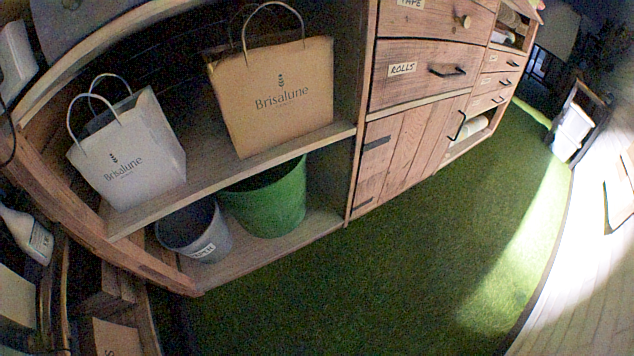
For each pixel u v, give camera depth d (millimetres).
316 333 556
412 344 515
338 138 416
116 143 215
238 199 477
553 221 704
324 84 344
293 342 539
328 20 324
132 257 327
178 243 577
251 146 357
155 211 302
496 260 647
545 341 250
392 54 319
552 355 181
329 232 760
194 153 389
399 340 521
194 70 689
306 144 389
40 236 189
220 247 590
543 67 3780
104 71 393
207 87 569
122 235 281
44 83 71
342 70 373
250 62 251
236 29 624
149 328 435
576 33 810
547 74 2511
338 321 585
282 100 321
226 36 658
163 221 539
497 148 1074
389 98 401
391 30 279
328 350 517
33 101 67
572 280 323
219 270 619
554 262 516
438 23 299
